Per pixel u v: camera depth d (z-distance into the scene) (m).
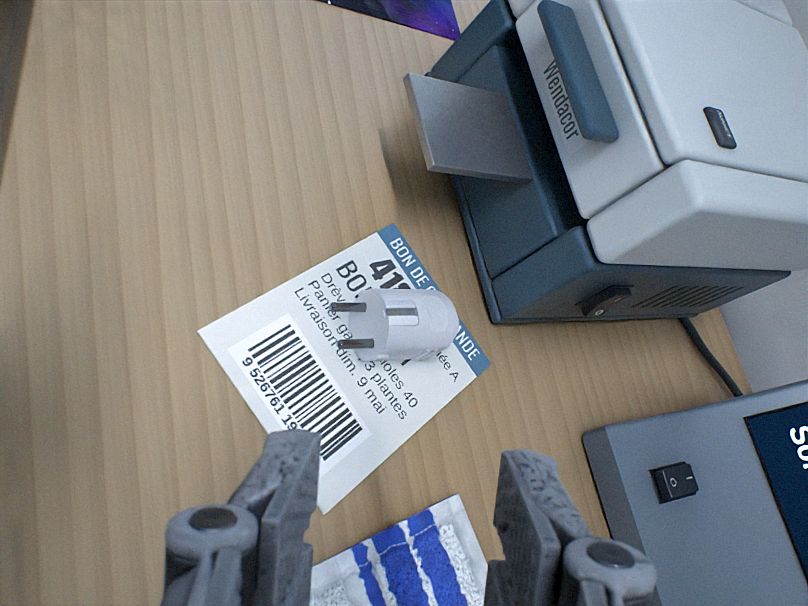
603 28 0.335
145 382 0.282
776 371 0.560
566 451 0.402
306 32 0.418
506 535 0.154
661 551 0.379
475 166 0.349
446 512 0.334
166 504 0.269
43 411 0.257
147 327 0.292
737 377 0.539
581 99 0.319
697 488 0.398
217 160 0.345
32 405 0.256
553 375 0.422
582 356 0.444
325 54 0.420
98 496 0.257
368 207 0.390
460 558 0.329
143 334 0.290
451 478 0.349
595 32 0.338
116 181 0.310
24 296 0.269
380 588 0.300
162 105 0.339
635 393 0.460
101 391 0.271
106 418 0.269
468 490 0.352
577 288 0.370
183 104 0.347
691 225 0.314
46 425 0.256
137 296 0.295
